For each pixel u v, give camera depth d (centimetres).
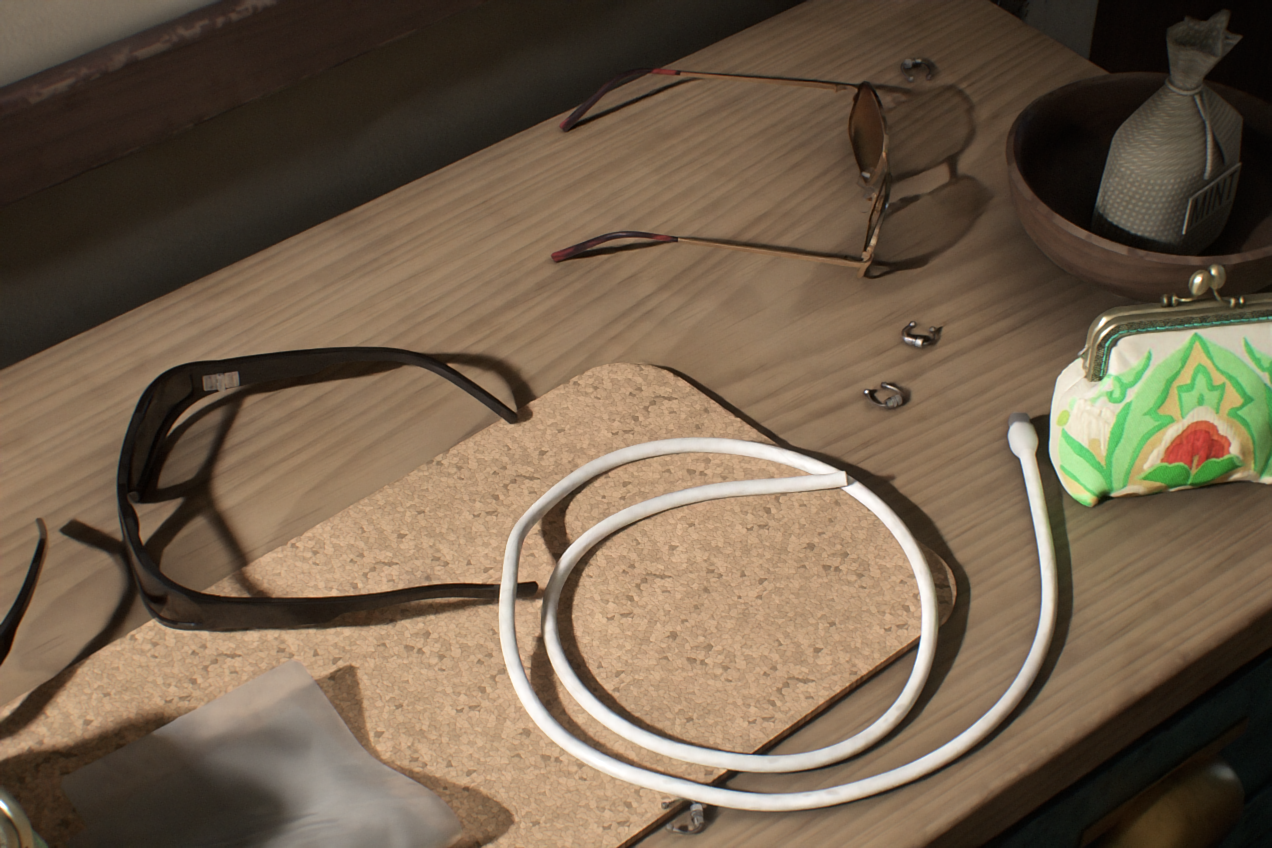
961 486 121.9
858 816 108.1
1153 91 135.9
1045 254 129.9
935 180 137.7
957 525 120.1
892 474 122.2
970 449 123.6
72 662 112.1
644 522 118.7
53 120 120.2
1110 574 118.4
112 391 123.9
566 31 140.6
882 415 125.0
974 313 130.4
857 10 148.2
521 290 130.2
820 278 131.8
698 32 147.3
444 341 127.3
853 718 111.8
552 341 127.7
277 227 134.3
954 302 131.0
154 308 128.1
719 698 111.6
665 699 111.5
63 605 114.4
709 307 129.9
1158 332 118.2
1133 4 187.5
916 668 112.9
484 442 121.9
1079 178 135.1
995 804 109.9
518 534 115.5
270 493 119.7
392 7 129.9
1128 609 116.9
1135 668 114.5
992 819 110.4
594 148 138.4
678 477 120.8
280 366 122.2
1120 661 114.7
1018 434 122.9
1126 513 121.1
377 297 129.4
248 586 115.0
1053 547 118.7
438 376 125.6
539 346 127.4
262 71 126.7
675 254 132.6
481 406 124.3
